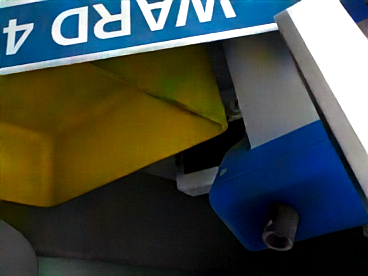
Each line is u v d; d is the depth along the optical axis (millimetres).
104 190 448
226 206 191
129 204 463
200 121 282
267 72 196
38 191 379
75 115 363
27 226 385
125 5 128
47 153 389
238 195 186
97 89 330
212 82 267
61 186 374
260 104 198
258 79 199
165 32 123
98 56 125
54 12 132
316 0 54
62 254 401
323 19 52
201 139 279
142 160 312
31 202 372
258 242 195
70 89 328
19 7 135
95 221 430
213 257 519
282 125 191
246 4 121
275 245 176
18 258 79
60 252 398
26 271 80
